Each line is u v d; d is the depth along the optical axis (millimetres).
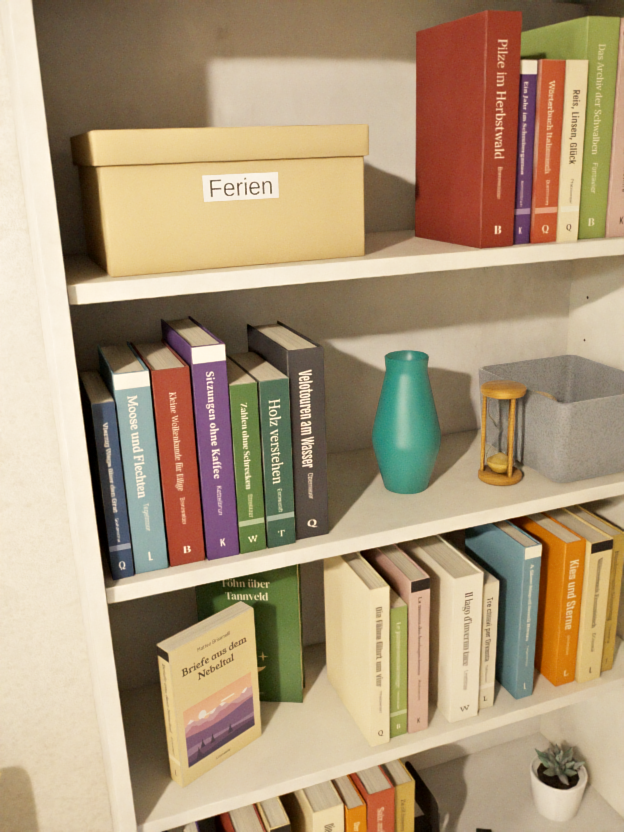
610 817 1264
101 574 784
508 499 974
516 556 1032
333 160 791
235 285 763
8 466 1001
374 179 1049
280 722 1056
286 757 994
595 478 1026
